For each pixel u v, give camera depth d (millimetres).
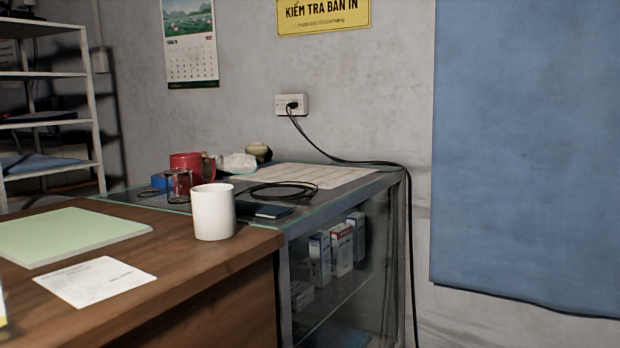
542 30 1070
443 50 1190
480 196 1215
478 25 1141
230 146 1770
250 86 1662
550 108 1087
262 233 783
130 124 2068
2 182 1390
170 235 789
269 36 1577
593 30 1002
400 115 1379
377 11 1356
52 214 925
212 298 675
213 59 1727
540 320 1274
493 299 1334
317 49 1487
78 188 2118
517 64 1102
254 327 772
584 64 1021
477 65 1160
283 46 1554
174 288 582
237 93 1701
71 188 2079
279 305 847
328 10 1434
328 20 1441
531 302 1278
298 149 1602
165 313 598
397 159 1411
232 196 764
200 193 735
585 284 1112
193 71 1794
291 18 1511
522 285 1200
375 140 1438
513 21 1088
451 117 1214
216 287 681
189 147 1892
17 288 589
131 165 2121
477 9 1135
